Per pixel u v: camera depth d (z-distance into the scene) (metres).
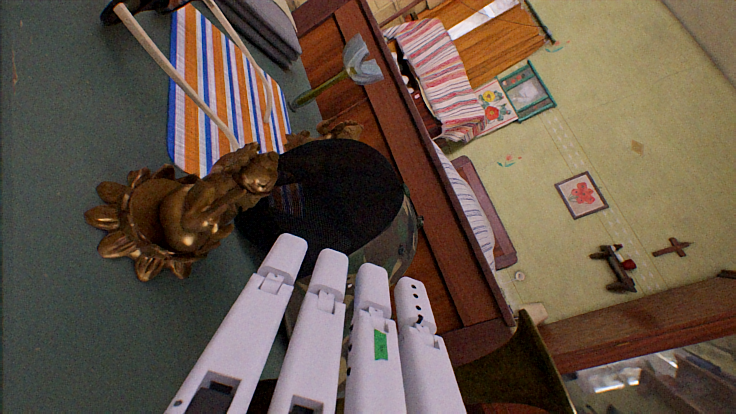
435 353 0.102
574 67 2.353
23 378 0.120
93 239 0.162
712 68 2.040
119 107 0.208
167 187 0.197
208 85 0.307
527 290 2.259
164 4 0.263
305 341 0.084
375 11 2.508
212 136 0.279
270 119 0.395
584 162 2.239
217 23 0.380
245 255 0.256
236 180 0.169
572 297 2.150
